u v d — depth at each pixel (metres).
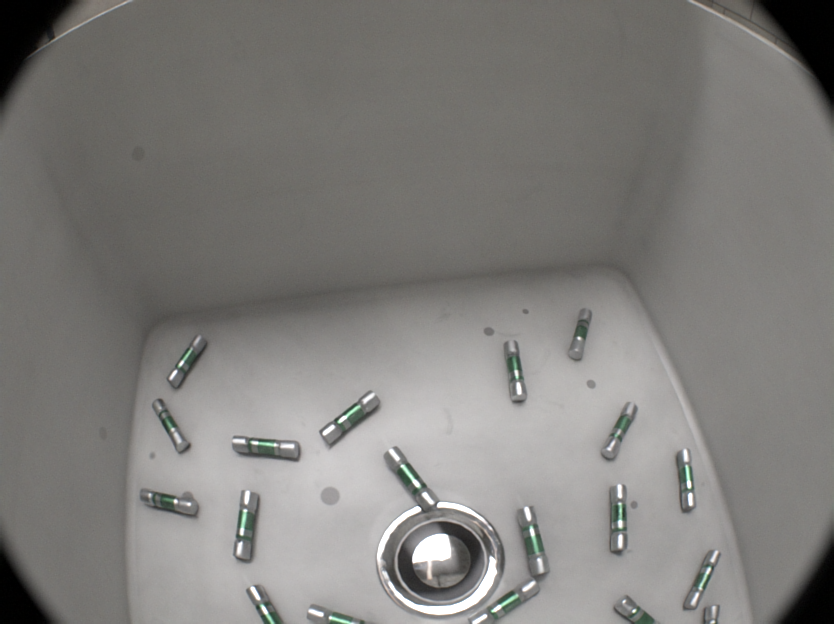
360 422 0.336
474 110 0.288
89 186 0.257
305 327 0.390
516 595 0.243
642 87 0.278
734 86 0.220
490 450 0.323
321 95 0.260
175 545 0.262
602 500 0.294
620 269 0.433
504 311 0.404
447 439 0.328
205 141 0.265
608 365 0.369
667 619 0.226
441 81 0.267
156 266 0.338
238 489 0.297
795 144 0.179
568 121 0.302
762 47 0.173
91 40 0.170
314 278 0.388
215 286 0.371
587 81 0.275
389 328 0.391
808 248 0.189
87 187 0.256
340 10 0.214
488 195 0.351
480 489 0.304
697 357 0.327
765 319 0.241
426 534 0.283
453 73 0.263
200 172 0.283
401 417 0.339
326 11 0.213
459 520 0.289
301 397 0.347
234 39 0.213
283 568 0.262
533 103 0.288
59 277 0.236
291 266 0.373
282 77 0.244
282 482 0.303
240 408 0.339
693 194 0.307
